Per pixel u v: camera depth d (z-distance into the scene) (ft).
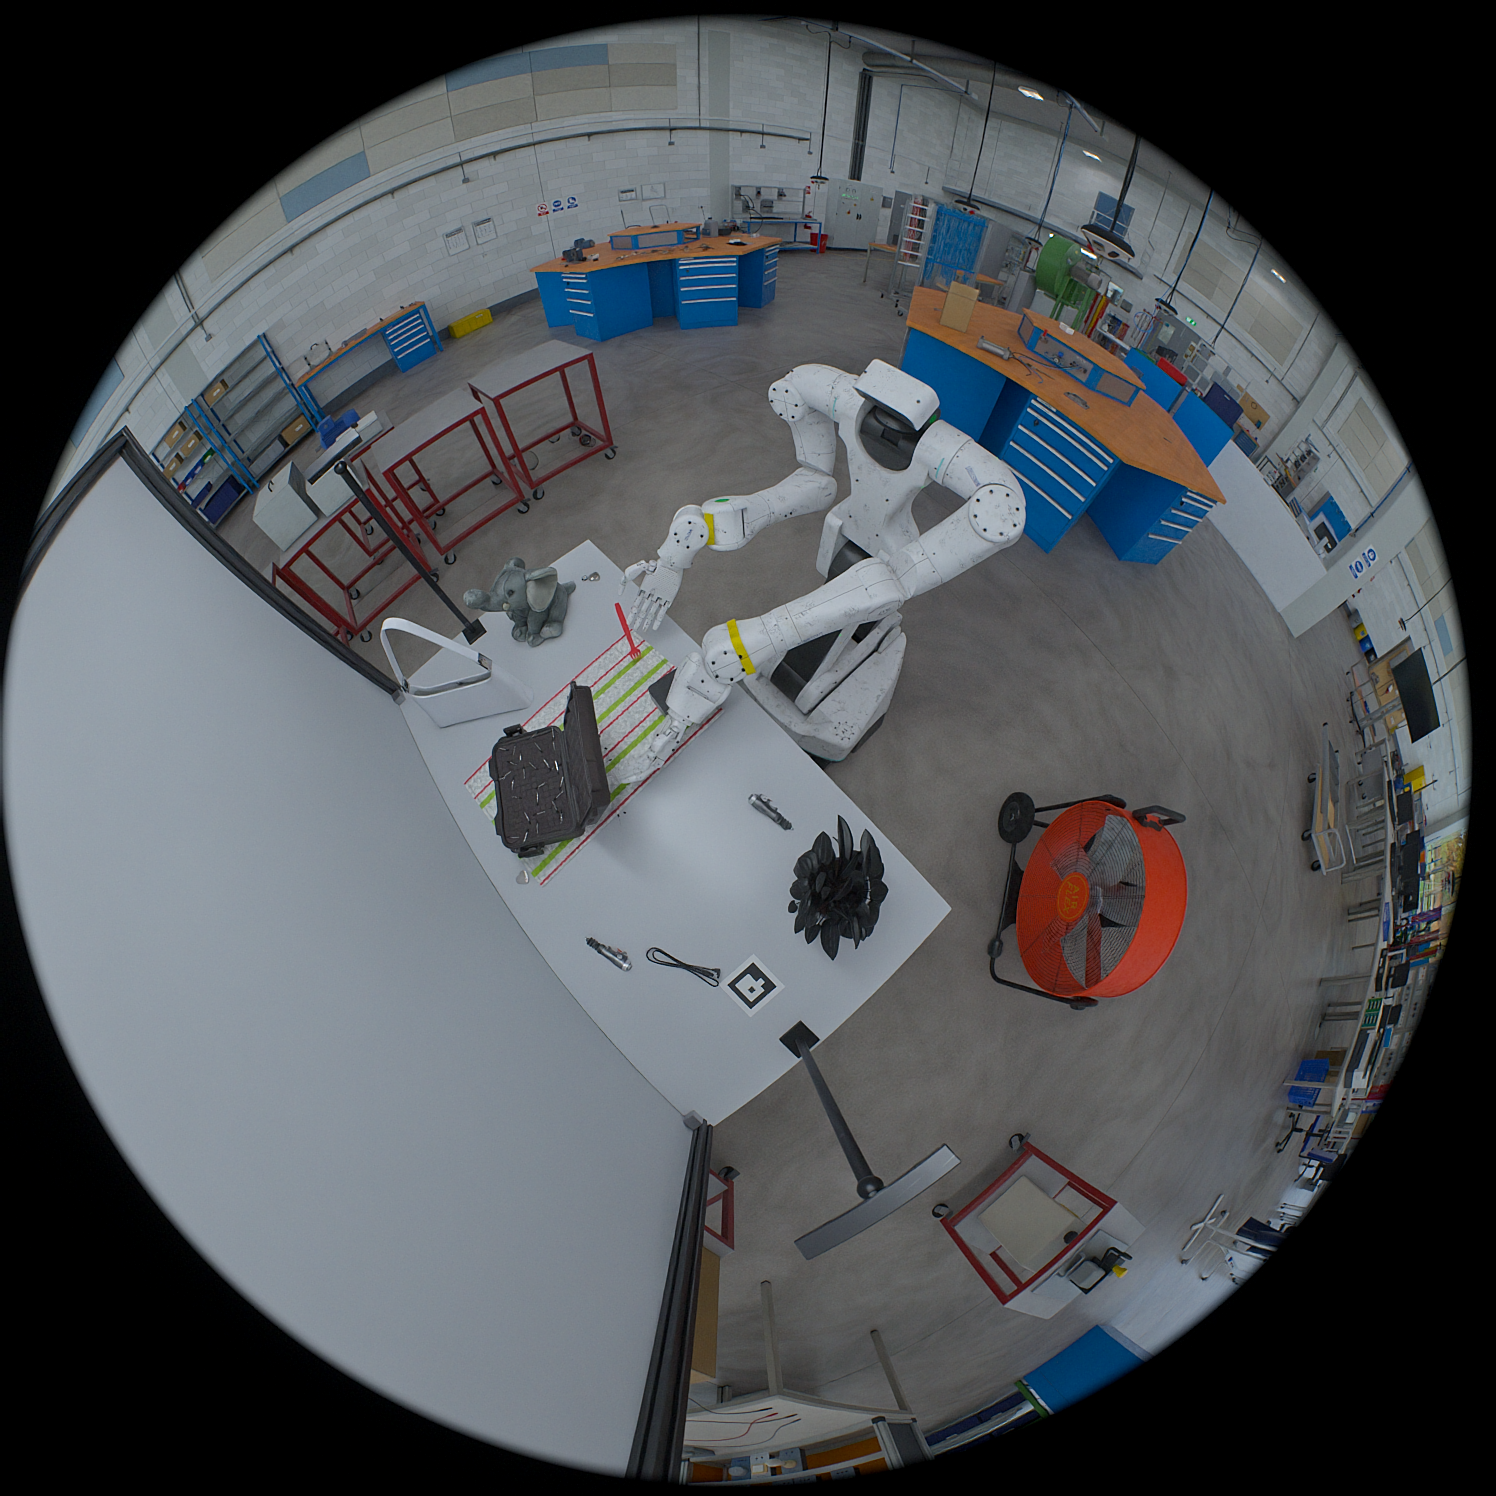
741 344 9.557
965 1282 2.736
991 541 1.834
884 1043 4.408
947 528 2.006
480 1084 1.230
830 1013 2.543
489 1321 0.295
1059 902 3.786
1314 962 3.617
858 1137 3.987
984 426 6.772
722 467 7.342
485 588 6.445
